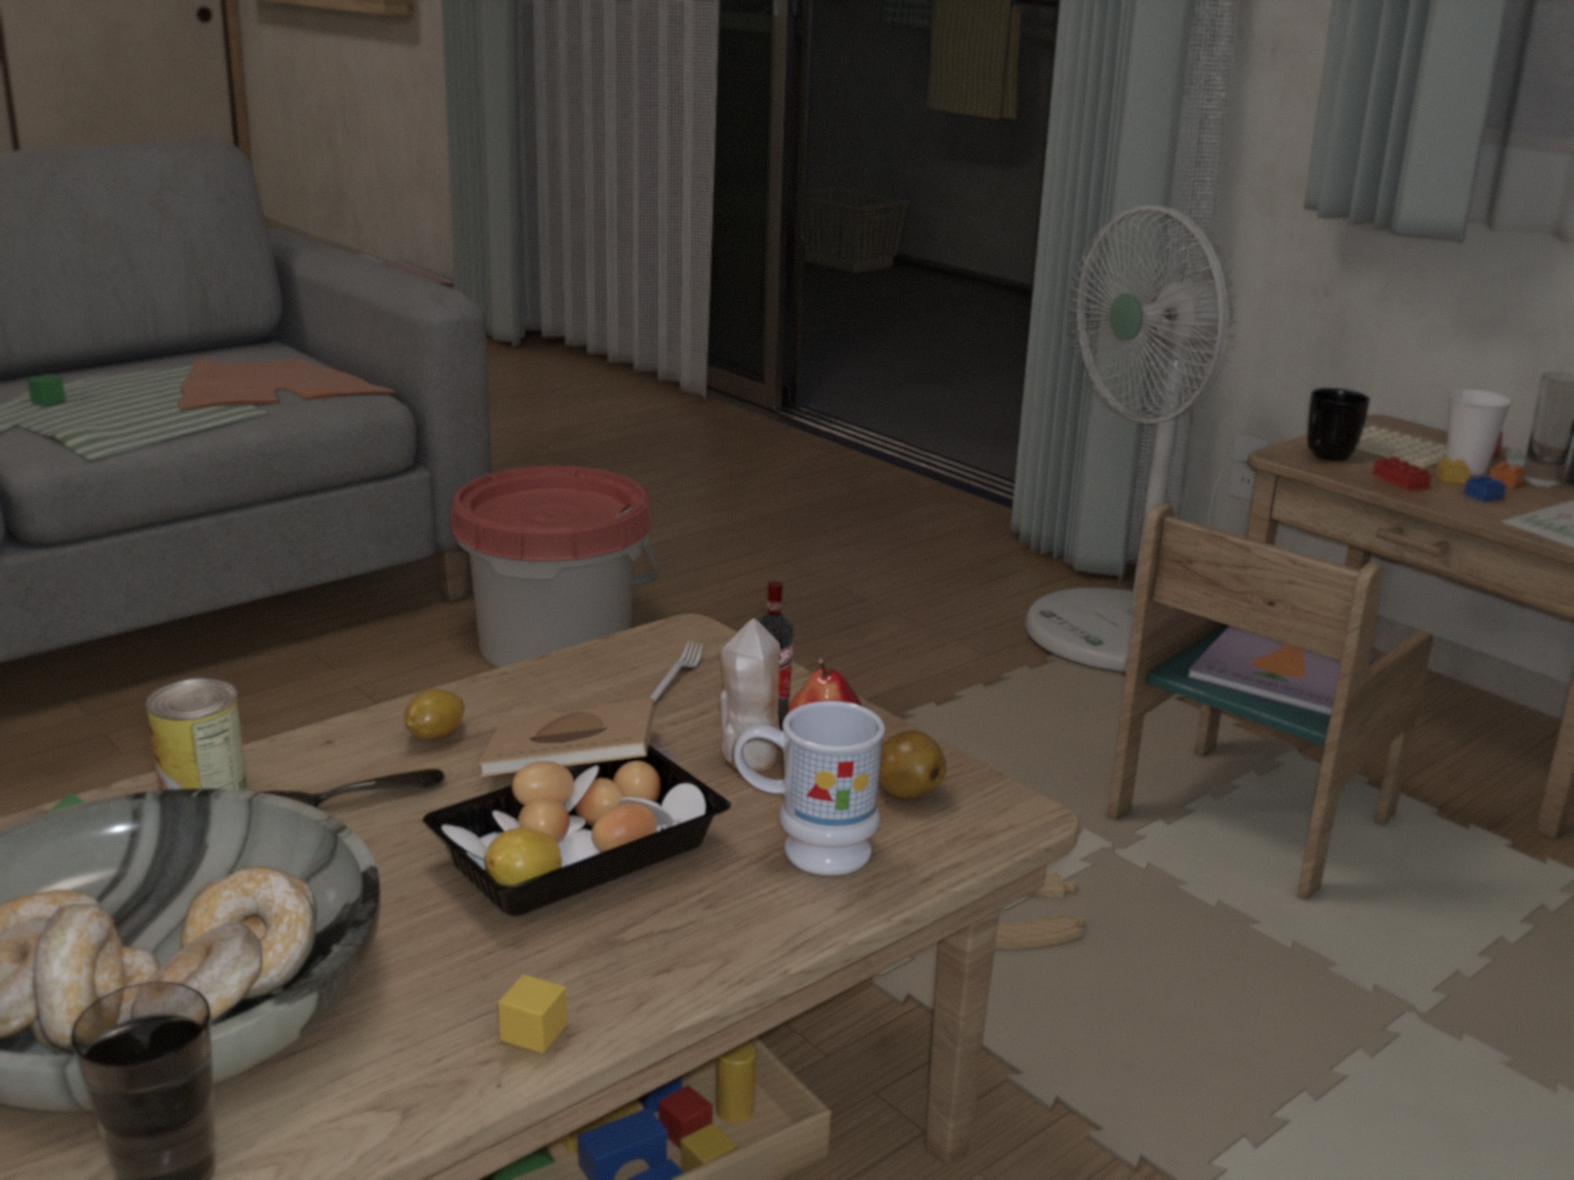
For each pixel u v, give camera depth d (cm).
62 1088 97.7
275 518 250.2
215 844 127.6
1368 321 264.2
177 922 119.7
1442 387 256.8
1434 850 213.4
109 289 269.2
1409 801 225.6
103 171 269.8
